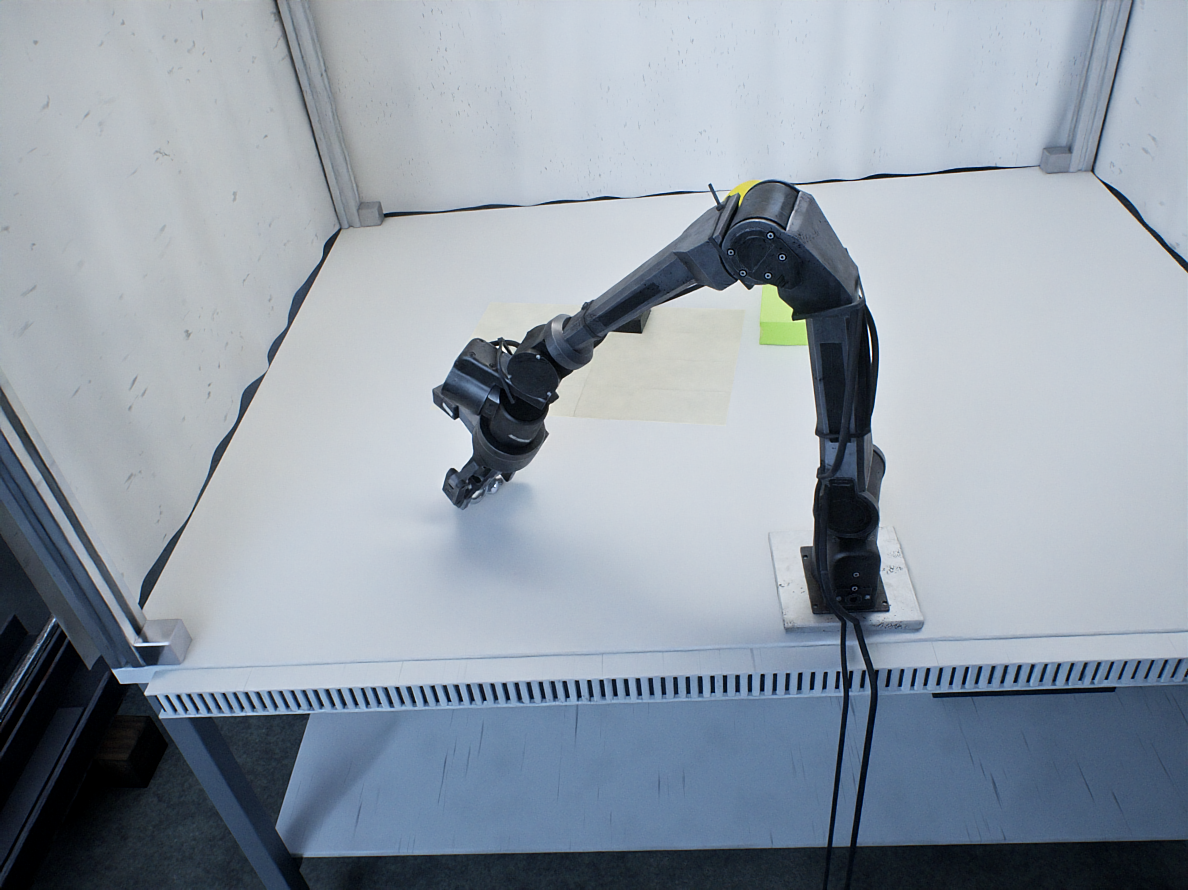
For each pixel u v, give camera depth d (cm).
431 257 172.3
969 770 135.1
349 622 104.6
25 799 161.0
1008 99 171.5
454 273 166.6
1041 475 112.2
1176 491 108.0
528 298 157.1
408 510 118.3
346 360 147.4
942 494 111.3
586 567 107.7
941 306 143.0
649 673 95.7
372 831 136.7
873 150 178.3
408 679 98.0
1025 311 139.7
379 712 152.9
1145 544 102.2
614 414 129.7
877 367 87.2
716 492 115.4
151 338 116.1
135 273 114.5
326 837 136.6
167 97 122.6
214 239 133.2
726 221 78.8
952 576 101.4
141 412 112.3
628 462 121.5
